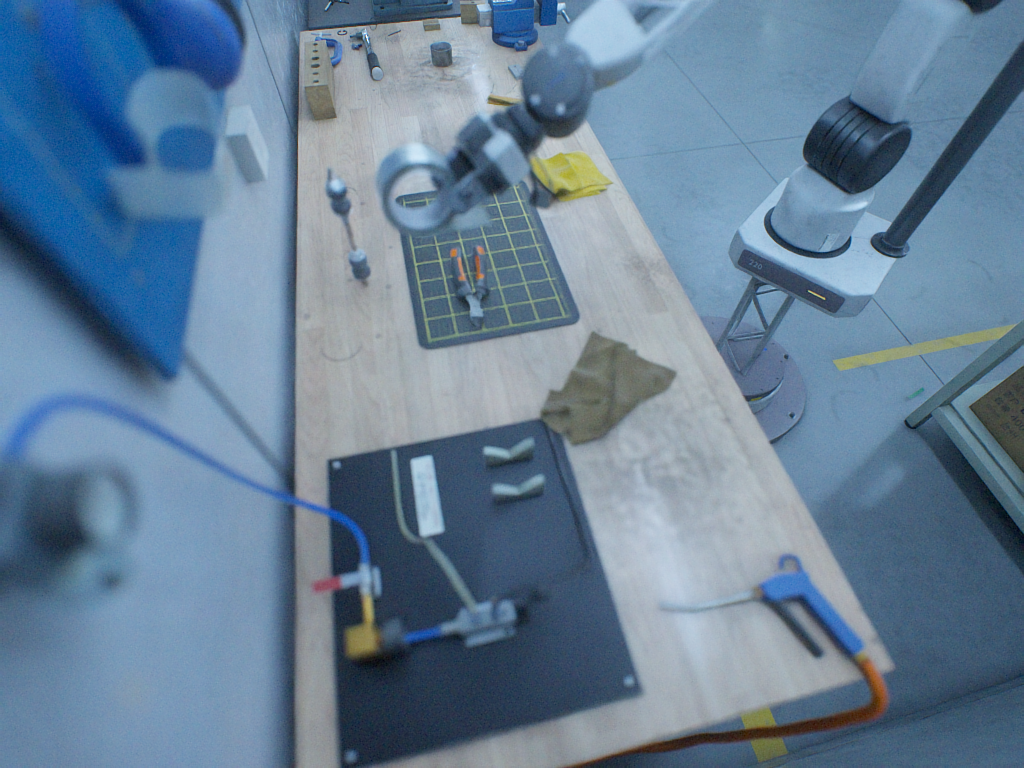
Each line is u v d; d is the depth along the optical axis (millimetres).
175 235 511
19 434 262
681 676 641
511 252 1062
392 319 962
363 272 966
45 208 334
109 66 442
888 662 651
